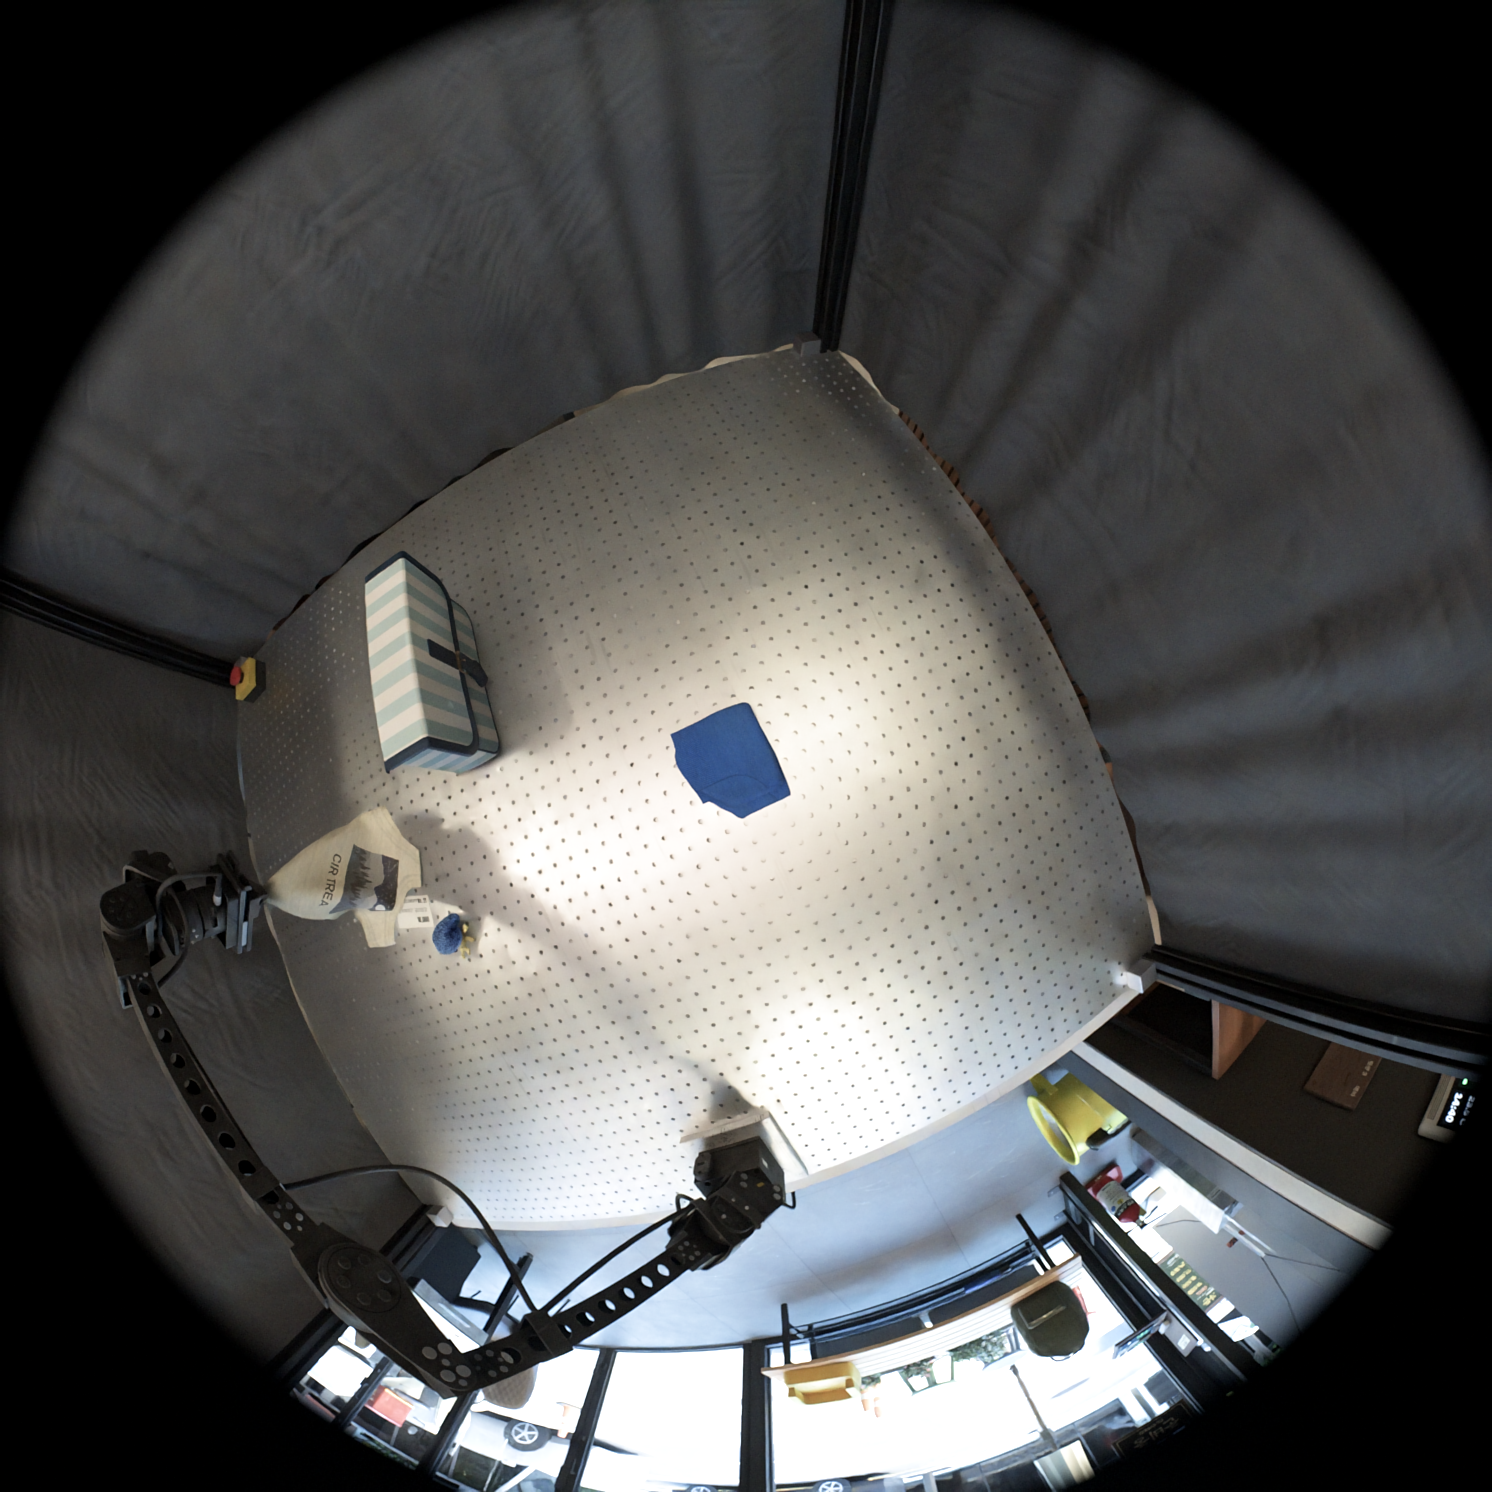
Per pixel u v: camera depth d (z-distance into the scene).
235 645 0.524
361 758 0.563
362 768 0.562
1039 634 0.589
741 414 0.632
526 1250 1.146
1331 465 0.099
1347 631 0.147
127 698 0.249
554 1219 0.469
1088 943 0.539
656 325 0.530
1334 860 0.198
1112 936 0.536
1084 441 0.356
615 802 0.559
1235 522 0.231
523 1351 0.089
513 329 0.419
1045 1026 0.521
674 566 0.596
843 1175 1.252
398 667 0.393
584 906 0.543
